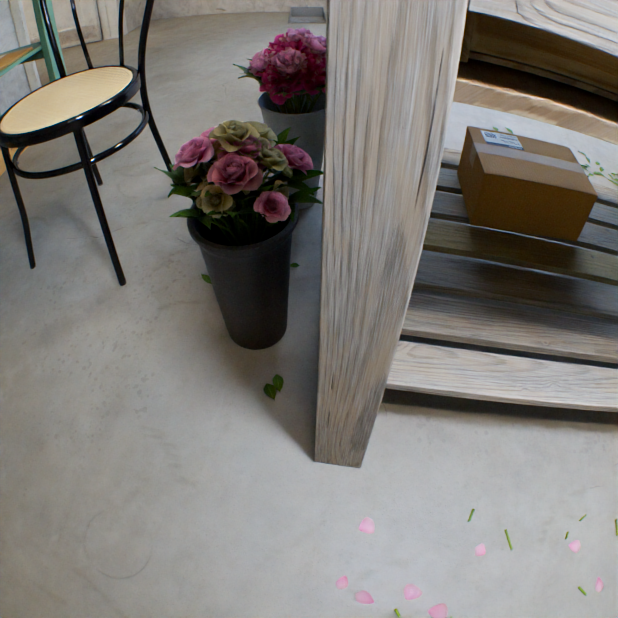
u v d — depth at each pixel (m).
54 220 1.302
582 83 0.286
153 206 1.319
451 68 0.256
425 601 0.657
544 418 0.877
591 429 0.850
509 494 0.777
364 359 0.535
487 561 0.695
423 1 0.223
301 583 0.688
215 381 0.946
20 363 0.961
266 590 0.678
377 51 0.258
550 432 0.855
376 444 0.858
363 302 0.457
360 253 0.406
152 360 0.976
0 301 1.087
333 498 0.790
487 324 0.812
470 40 0.288
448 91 0.270
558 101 0.279
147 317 1.052
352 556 0.719
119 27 0.924
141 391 0.927
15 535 0.695
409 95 0.280
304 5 2.811
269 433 0.874
